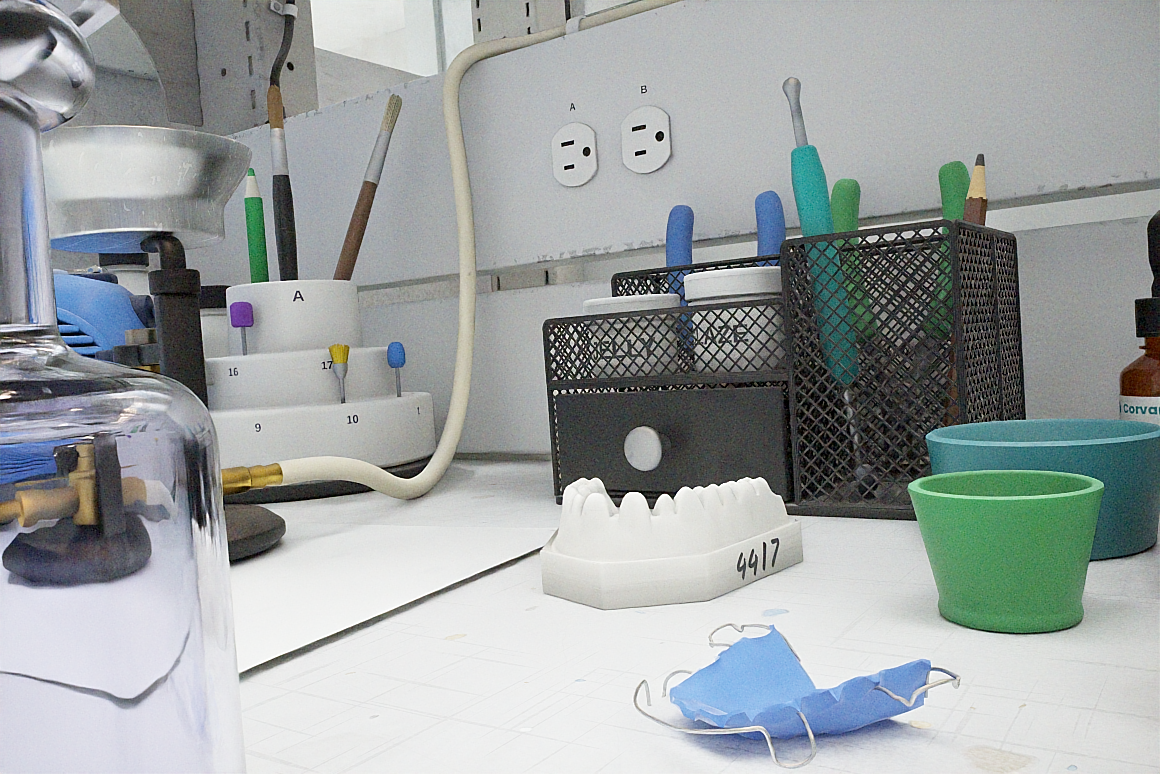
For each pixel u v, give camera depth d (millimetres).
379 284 621
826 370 379
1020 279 415
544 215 541
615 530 252
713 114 478
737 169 473
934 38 417
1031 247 412
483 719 178
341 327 527
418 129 590
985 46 405
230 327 526
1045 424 310
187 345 330
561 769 154
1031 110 397
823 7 443
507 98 549
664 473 381
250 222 534
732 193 475
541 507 410
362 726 178
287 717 186
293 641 228
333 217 638
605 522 253
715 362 375
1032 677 179
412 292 1027
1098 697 168
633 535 250
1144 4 372
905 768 146
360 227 550
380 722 180
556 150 529
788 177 458
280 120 555
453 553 321
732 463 364
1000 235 370
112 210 319
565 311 552
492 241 563
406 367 627
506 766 157
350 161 625
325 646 231
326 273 646
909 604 231
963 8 409
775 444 353
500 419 585
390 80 995
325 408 483
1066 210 791
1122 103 379
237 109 741
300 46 752
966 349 323
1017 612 203
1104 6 380
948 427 309
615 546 251
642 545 248
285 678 209
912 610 226
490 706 184
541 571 266
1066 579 202
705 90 480
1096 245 398
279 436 476
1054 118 393
